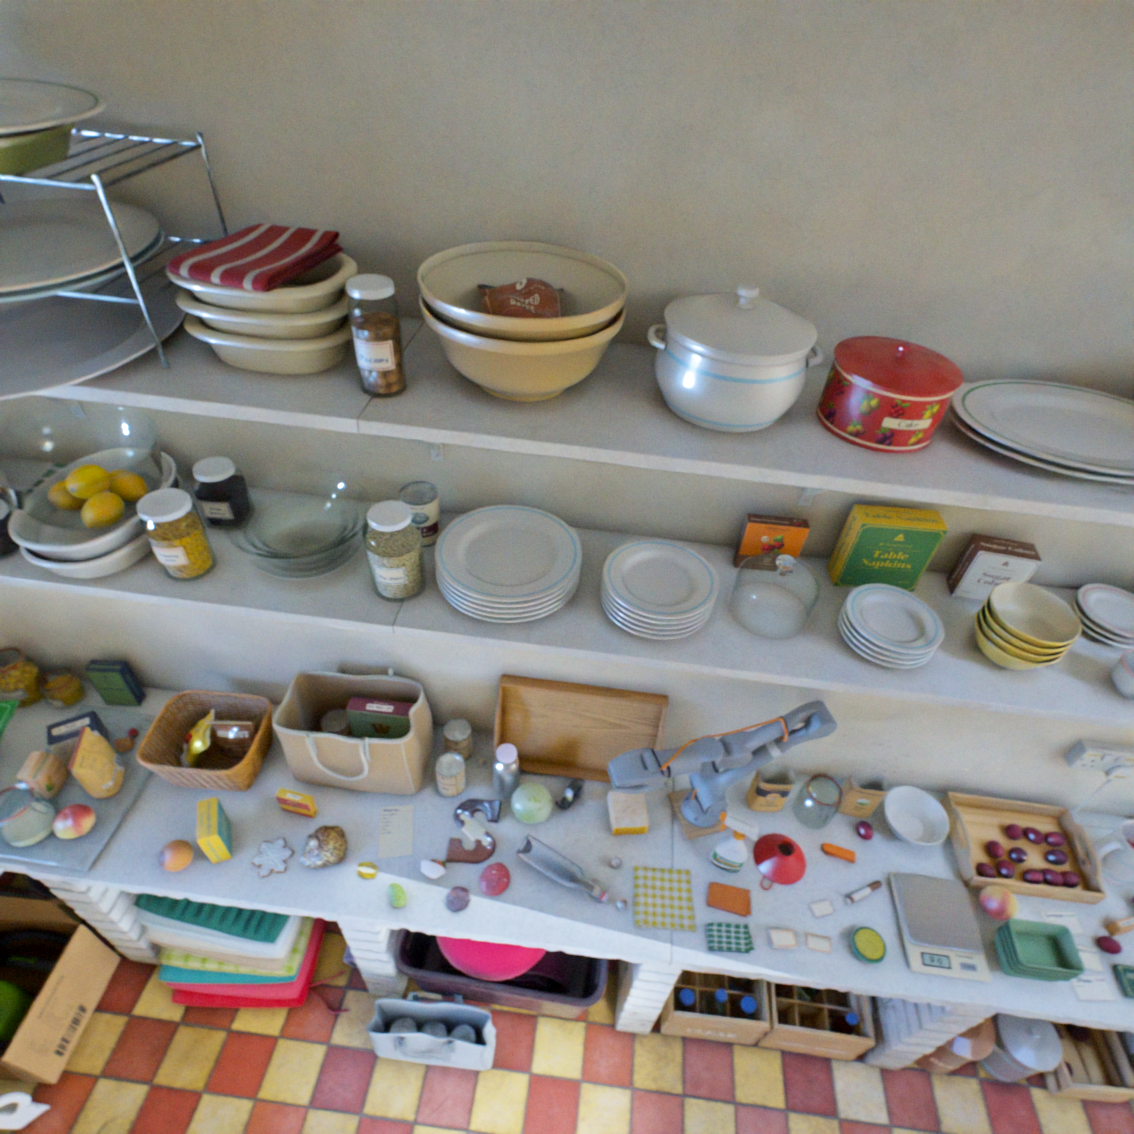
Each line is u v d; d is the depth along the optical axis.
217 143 1.032
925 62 0.880
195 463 1.457
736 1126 2.020
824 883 1.778
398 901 1.640
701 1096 2.065
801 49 0.884
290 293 0.907
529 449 0.938
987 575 1.338
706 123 0.949
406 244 1.103
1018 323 1.086
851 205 0.999
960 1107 2.091
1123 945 1.719
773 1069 2.127
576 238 1.070
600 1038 2.154
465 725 1.923
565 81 0.934
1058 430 1.017
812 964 1.633
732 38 0.884
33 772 1.726
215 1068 2.030
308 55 0.945
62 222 1.046
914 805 1.934
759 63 0.898
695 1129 2.006
